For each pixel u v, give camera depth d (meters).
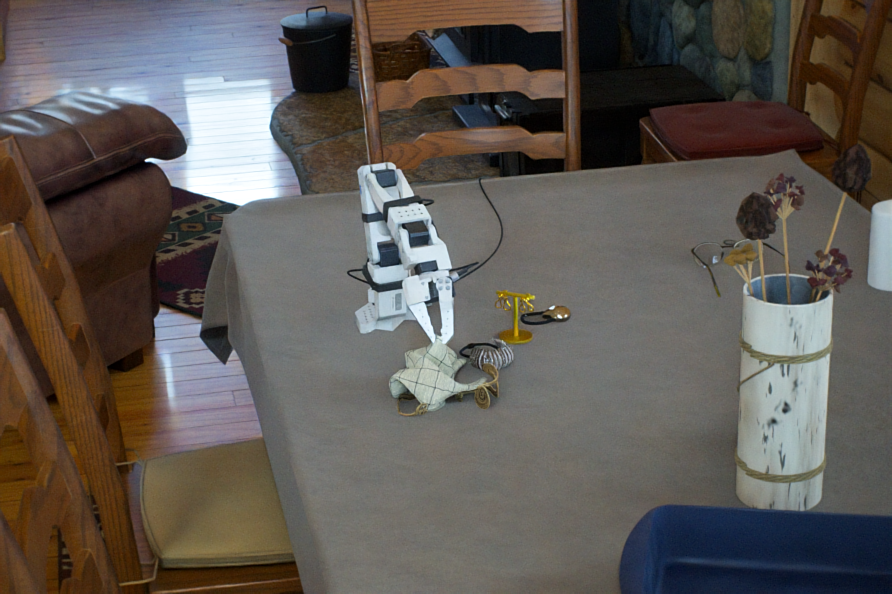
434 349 2.533
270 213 3.280
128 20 8.073
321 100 6.580
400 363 2.654
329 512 2.234
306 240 3.147
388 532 2.193
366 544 2.167
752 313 2.135
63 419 4.286
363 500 2.270
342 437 2.435
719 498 2.247
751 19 5.334
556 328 2.757
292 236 3.168
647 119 4.756
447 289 2.534
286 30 6.622
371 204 2.686
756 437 2.182
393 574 2.102
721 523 2.081
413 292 2.541
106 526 2.571
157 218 4.335
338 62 6.648
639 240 3.099
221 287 3.312
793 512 2.063
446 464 2.354
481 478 2.315
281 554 2.667
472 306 2.848
